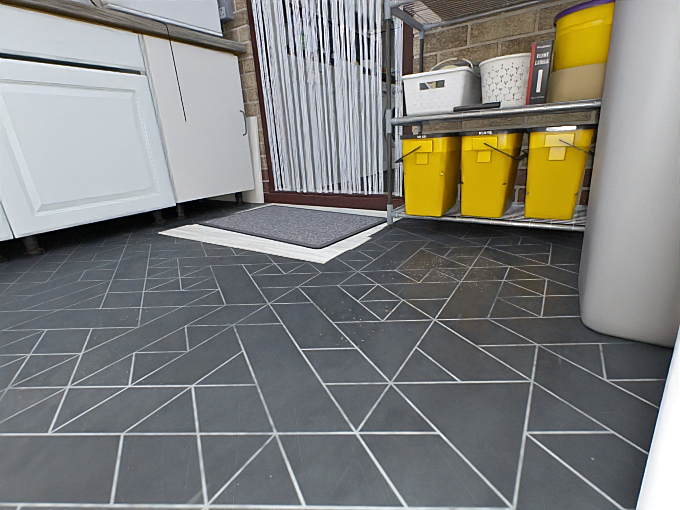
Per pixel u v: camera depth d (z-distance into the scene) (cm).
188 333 68.4
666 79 44.3
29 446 43.8
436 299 76.4
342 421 44.8
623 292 55.4
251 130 203.2
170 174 166.1
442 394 48.4
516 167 120.4
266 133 202.6
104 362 60.5
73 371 58.5
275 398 49.6
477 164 109.8
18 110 115.9
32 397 52.8
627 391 47.0
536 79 95.7
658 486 13.3
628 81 47.7
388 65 115.3
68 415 48.7
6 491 38.1
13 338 70.5
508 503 33.8
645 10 44.2
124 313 78.5
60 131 126.2
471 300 75.0
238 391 51.4
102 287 94.6
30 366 60.6
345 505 34.5
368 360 56.8
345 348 60.4
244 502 35.4
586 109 115.0
